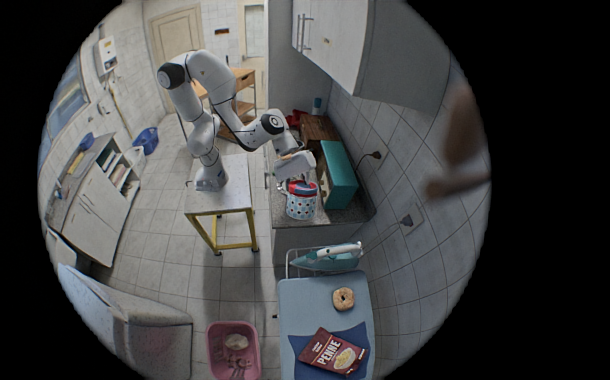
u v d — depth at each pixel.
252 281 1.354
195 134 0.698
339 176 0.689
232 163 1.131
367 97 0.330
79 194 0.947
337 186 0.662
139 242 1.538
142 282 1.266
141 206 1.840
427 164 0.403
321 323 0.486
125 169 1.718
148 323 0.563
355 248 0.555
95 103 1.397
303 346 0.433
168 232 1.639
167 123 3.109
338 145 0.825
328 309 0.519
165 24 1.951
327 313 0.509
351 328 0.455
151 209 1.817
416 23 0.150
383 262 0.621
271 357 0.920
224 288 1.309
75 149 1.173
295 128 1.259
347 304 0.500
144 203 1.870
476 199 0.189
